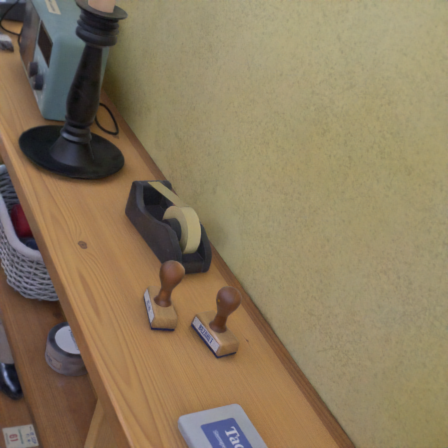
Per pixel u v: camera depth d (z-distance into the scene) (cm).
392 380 66.0
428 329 62.0
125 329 74.5
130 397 66.4
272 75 82.5
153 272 85.0
